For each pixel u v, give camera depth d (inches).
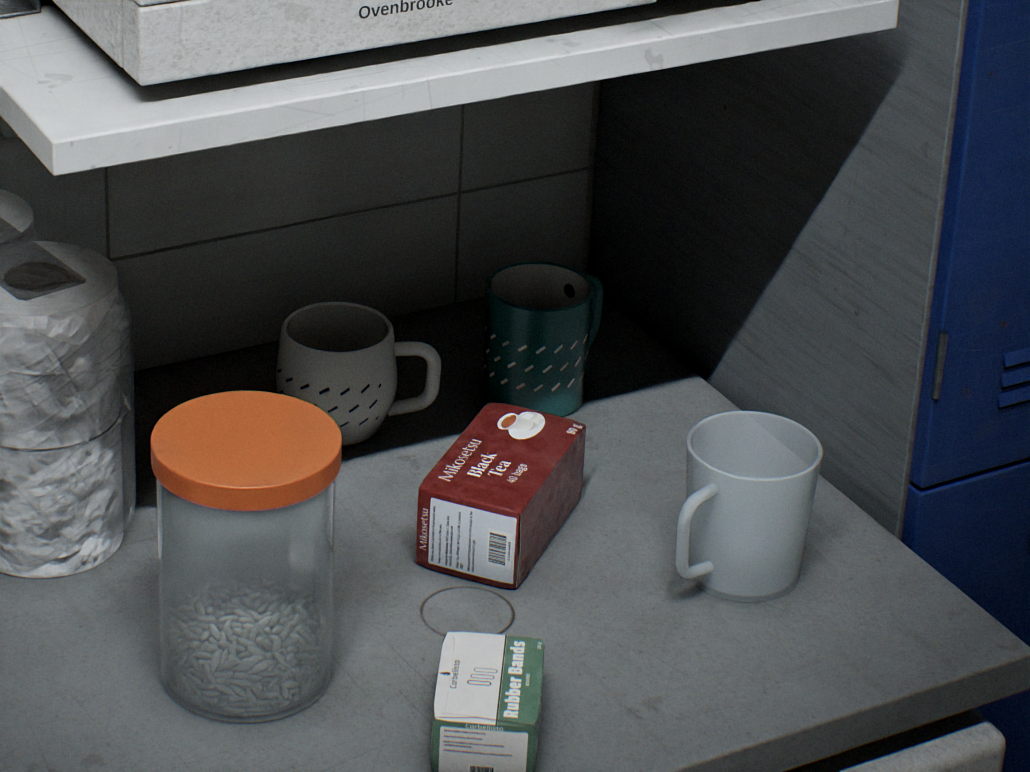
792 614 66.85
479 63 60.32
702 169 77.44
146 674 63.65
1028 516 72.50
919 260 68.27
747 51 63.57
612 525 70.63
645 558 69.15
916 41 66.89
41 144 56.27
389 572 68.20
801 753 62.68
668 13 63.71
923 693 64.00
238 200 77.23
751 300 76.11
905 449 70.17
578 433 70.31
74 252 67.58
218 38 57.39
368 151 78.75
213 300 78.14
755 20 63.45
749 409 77.15
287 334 73.38
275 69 59.62
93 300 65.12
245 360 78.67
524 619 66.35
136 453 73.42
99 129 56.17
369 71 59.67
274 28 57.96
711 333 78.45
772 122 73.62
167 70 57.09
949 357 68.50
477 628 65.92
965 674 64.56
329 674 63.90
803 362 74.10
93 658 64.19
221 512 70.68
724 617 66.65
